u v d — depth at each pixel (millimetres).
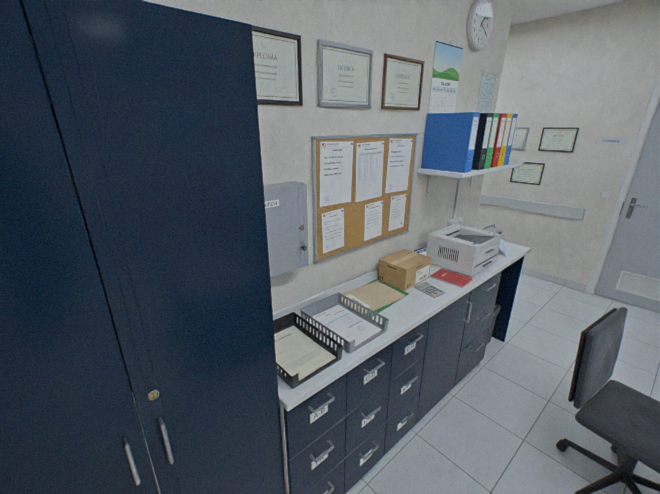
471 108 2263
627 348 2783
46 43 537
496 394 2306
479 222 4423
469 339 2189
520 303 3470
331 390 1284
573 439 1983
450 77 1994
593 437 1997
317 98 1404
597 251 3535
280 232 1358
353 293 1816
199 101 711
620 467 1676
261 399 1083
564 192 3629
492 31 2174
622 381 2429
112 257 682
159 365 814
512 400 2257
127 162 654
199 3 1022
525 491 1703
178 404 880
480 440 1972
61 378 680
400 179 1925
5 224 562
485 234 2194
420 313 1647
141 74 631
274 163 1350
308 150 1446
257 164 843
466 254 2010
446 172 1885
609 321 1576
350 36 1431
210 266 833
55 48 545
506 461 1852
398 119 1789
